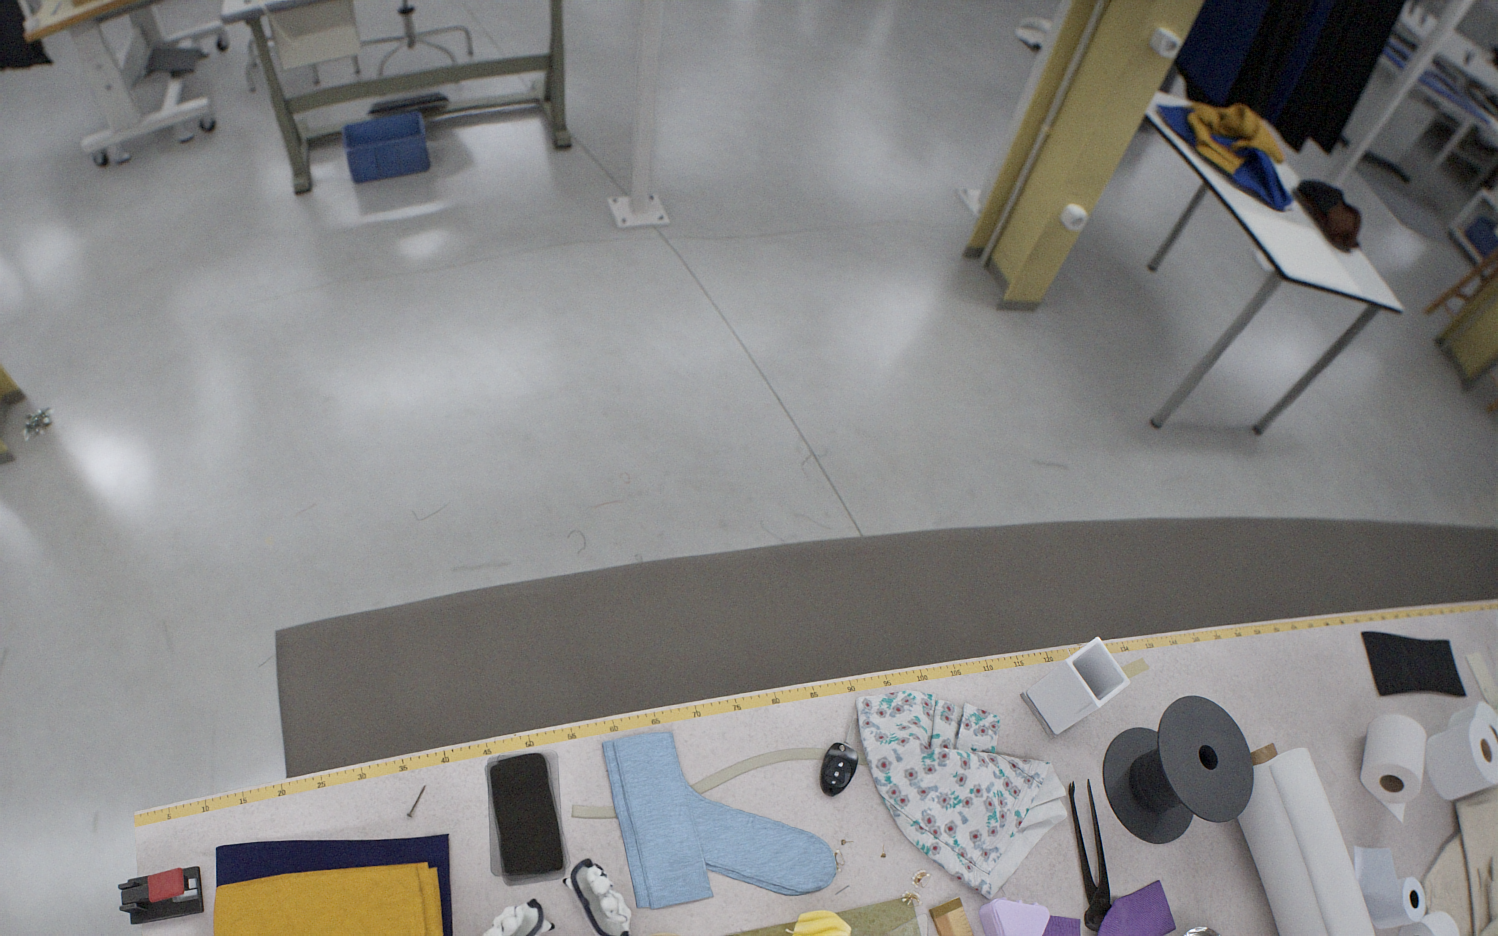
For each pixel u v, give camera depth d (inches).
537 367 84.63
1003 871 34.55
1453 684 35.46
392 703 75.53
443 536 79.73
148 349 89.07
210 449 84.18
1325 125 62.16
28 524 83.53
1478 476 80.51
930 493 79.17
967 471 79.78
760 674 74.73
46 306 93.32
